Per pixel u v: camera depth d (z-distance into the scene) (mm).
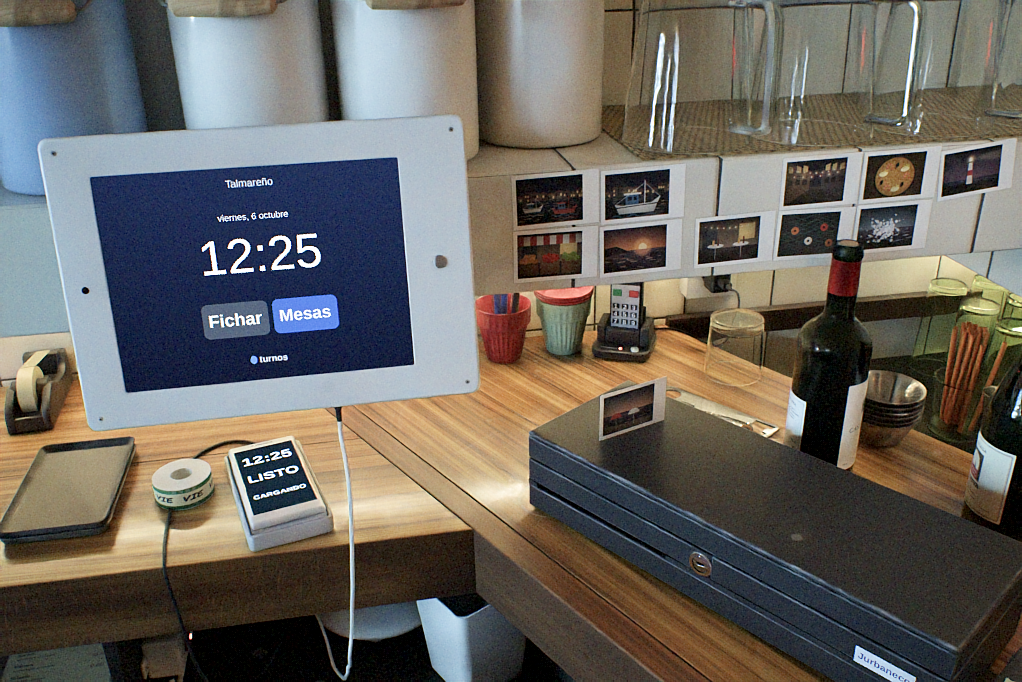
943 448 1113
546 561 935
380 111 848
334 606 998
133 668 1024
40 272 821
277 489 1006
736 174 902
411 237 786
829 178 920
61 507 1020
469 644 1061
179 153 737
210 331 777
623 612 864
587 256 909
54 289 830
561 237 896
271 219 764
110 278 754
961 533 801
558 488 971
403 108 844
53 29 765
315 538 978
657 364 1339
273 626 1253
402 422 1201
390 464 1109
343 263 783
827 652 768
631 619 855
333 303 789
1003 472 904
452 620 1050
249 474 1035
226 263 766
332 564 974
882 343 1567
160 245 754
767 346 1528
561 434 971
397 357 812
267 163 750
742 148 916
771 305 1493
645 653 814
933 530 806
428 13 814
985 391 1244
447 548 992
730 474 894
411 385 819
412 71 830
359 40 827
